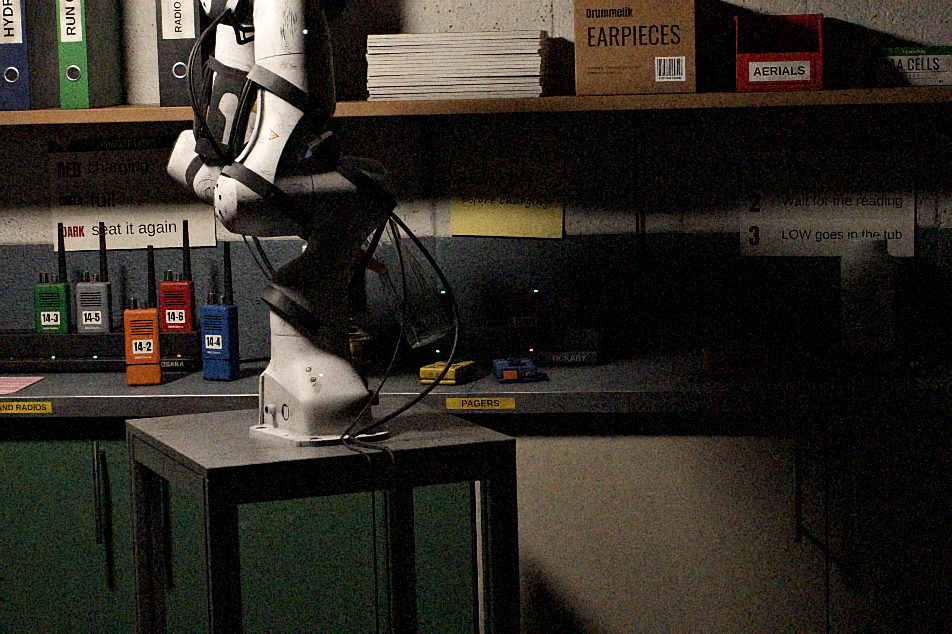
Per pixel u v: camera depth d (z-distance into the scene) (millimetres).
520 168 4231
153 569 3561
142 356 3986
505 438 3301
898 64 3977
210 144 3679
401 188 4263
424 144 4234
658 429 3820
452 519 3878
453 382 3898
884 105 4144
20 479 3959
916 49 3973
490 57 3981
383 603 3908
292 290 3356
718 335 4225
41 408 3911
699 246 4211
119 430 3929
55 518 3960
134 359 3985
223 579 3169
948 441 3766
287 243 4301
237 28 3432
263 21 3371
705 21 4164
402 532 3708
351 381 3341
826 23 4139
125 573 3956
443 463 3265
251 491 3167
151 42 4287
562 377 3957
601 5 3945
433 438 3318
